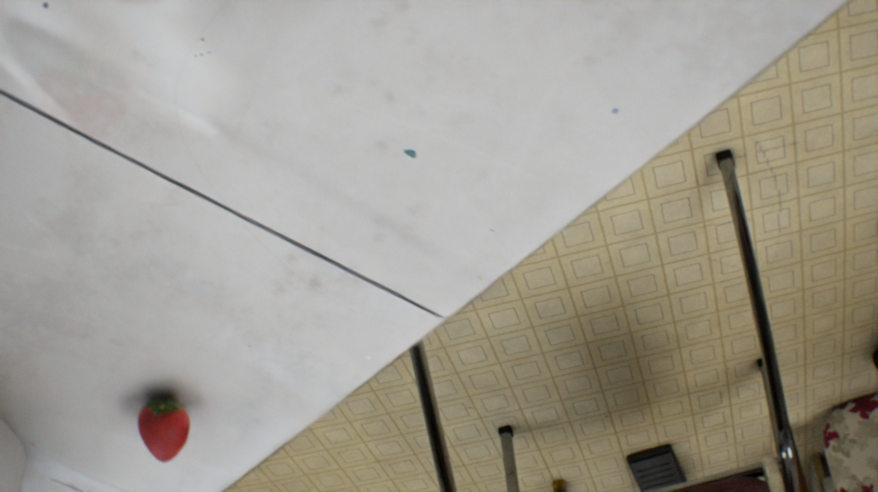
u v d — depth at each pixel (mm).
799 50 1214
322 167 344
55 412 444
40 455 472
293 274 383
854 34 1196
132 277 379
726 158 1326
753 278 1257
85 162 334
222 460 479
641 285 1534
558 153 345
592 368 1685
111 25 294
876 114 1298
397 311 403
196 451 473
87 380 427
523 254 383
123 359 417
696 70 321
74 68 305
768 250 1492
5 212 349
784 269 1528
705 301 1573
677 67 320
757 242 1477
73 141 327
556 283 1518
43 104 314
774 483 1097
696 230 1450
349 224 365
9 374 422
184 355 417
